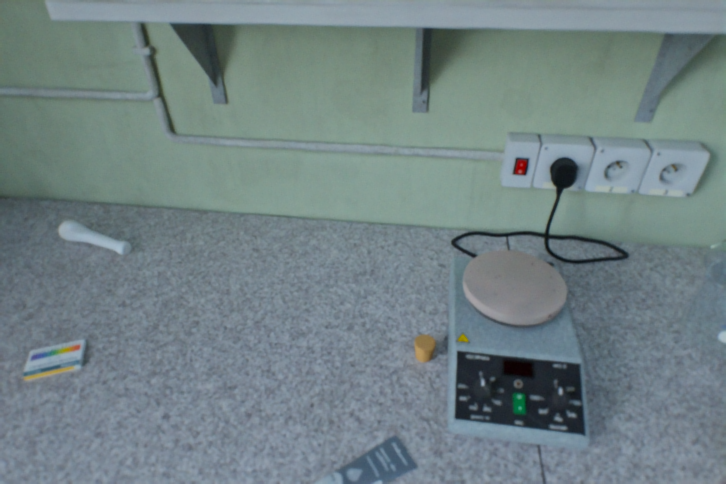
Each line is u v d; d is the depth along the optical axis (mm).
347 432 574
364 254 847
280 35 739
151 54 790
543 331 606
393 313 730
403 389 621
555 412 543
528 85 730
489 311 595
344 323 715
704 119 721
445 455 549
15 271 825
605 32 669
